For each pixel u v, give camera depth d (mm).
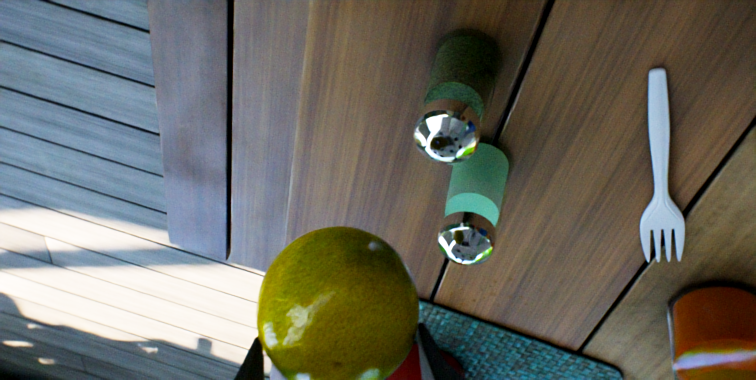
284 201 917
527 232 449
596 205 418
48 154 1687
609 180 402
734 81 339
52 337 2418
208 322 2073
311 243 256
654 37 334
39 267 2091
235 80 789
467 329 535
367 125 418
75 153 1658
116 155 1625
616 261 448
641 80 352
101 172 1685
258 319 254
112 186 1715
